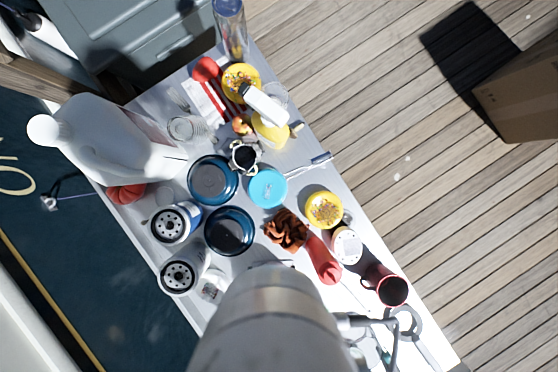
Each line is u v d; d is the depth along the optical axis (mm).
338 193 577
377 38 1448
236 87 525
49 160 889
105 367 646
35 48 1235
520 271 1530
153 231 444
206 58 505
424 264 1505
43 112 1011
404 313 593
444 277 1512
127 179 377
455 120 1487
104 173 343
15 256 611
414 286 1507
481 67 1478
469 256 1514
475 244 1513
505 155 1502
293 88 1440
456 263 1513
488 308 1531
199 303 572
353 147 1463
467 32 1467
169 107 555
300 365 61
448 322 1523
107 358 664
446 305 1519
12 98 907
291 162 570
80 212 876
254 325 76
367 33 1444
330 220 525
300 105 1443
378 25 1445
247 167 561
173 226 457
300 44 1430
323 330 81
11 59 402
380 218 1485
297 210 574
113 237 947
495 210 1511
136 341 772
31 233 680
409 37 1455
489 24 1471
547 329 1551
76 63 1561
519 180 1511
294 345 67
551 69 1072
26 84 458
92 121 323
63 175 907
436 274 1510
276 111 314
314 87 1443
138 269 965
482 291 1525
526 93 1219
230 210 551
